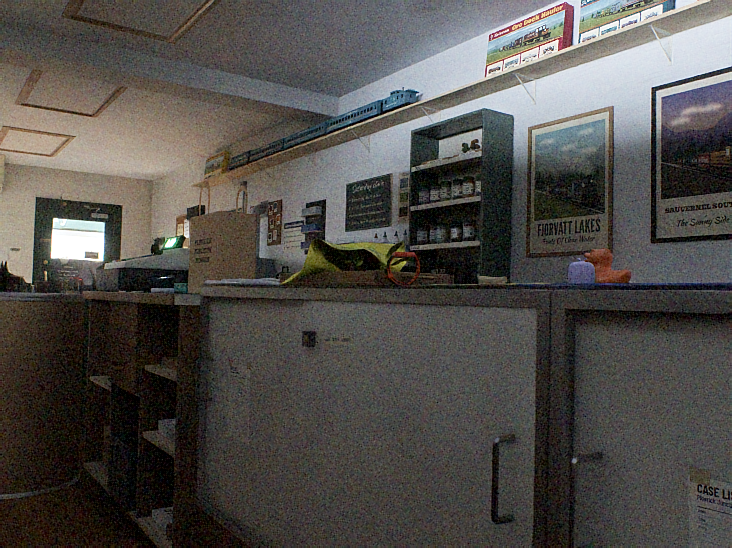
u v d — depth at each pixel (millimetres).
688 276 2984
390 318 1238
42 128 6874
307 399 1483
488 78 3810
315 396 1454
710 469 749
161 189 9571
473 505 1036
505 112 3972
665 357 801
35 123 6671
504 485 985
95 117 6347
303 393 1499
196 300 2050
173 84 4794
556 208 3617
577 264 1278
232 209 7318
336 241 5511
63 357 3008
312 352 1473
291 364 1589
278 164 6465
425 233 4239
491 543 1001
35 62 4381
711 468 748
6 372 2844
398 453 1200
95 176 9466
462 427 1065
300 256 6016
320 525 1414
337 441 1372
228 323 1917
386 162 4968
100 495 2918
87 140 7385
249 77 5109
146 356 2352
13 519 2575
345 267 1697
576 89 3544
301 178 6063
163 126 6687
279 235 6358
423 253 4347
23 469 2863
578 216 3494
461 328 1077
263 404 1706
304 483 1478
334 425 1384
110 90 5508
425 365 1148
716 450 744
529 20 3739
